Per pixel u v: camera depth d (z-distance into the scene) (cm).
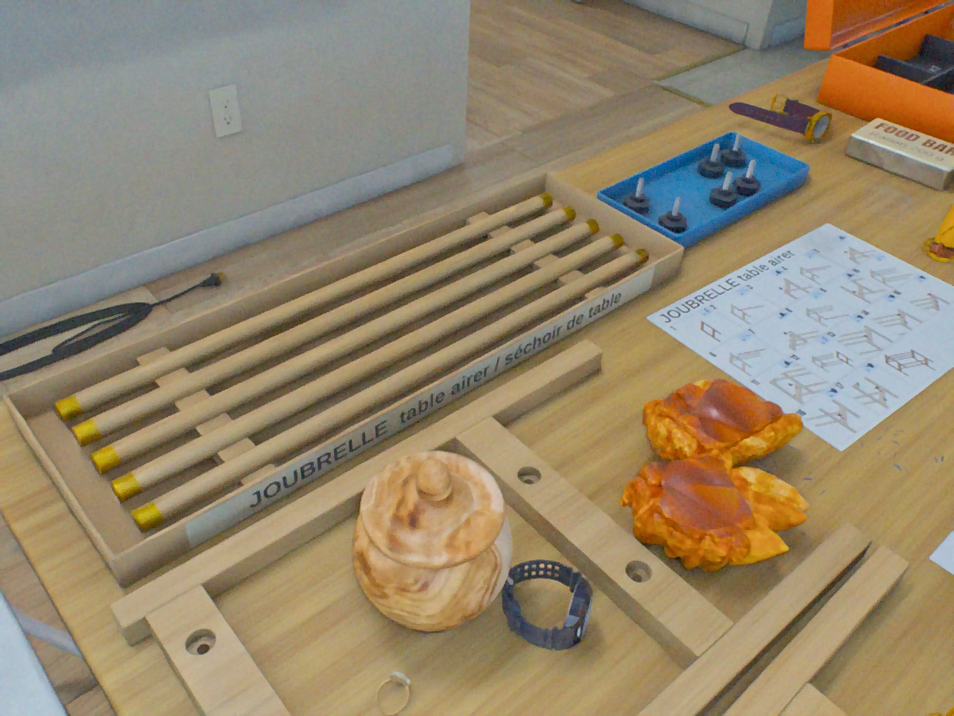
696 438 58.0
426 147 241.0
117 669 47.8
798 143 102.9
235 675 45.7
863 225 88.7
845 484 60.9
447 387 63.8
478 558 46.1
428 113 234.7
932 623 52.5
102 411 62.7
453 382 64.0
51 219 178.7
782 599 51.0
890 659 50.5
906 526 58.3
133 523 55.1
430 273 74.3
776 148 101.6
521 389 64.1
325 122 212.8
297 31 194.4
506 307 74.7
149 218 193.8
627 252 82.3
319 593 52.1
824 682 49.2
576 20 353.7
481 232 80.7
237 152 200.2
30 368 176.0
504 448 59.3
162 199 193.5
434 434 60.1
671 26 353.2
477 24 344.9
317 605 51.4
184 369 64.5
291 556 54.0
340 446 58.7
